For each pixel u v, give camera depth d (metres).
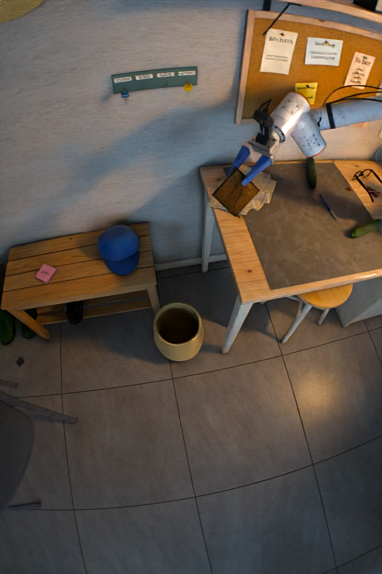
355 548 0.922
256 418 1.298
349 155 1.175
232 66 0.766
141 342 1.491
